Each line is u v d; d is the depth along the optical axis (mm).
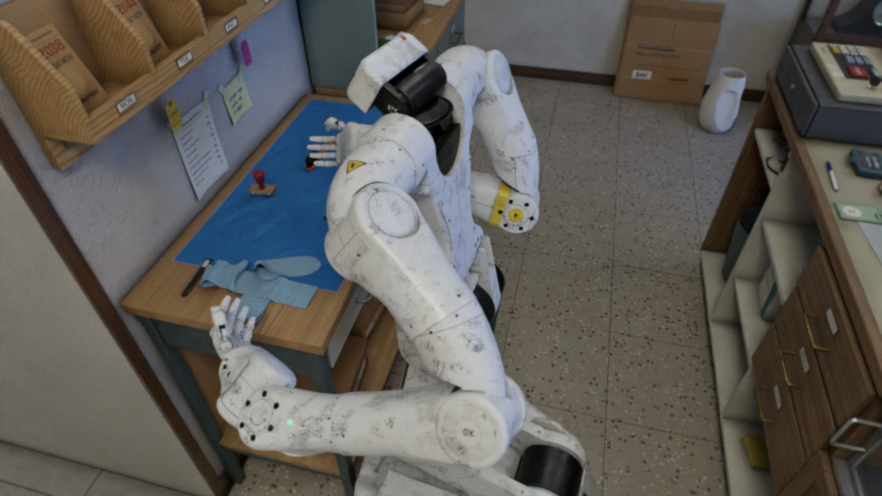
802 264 1682
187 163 1370
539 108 3606
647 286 2460
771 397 1486
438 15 2406
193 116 1365
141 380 1333
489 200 1110
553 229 2742
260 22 1583
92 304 1150
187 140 1357
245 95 1564
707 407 2022
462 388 629
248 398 771
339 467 1542
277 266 1288
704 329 2283
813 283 1359
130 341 1268
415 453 665
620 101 3665
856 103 1559
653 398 2051
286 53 1751
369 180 696
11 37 834
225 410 791
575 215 2819
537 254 2614
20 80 888
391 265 647
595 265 2558
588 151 3239
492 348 649
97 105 1011
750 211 2262
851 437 1135
